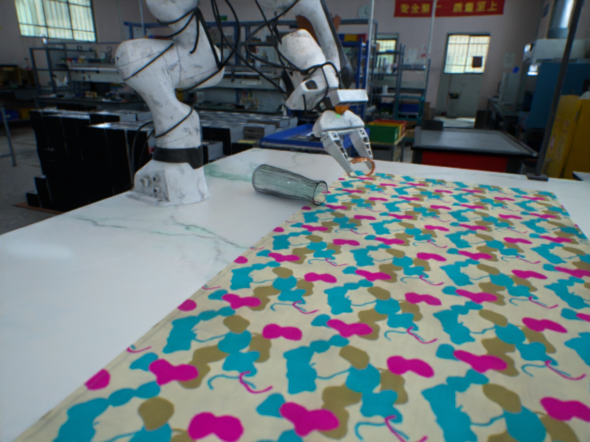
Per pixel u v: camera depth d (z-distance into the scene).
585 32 4.772
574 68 3.736
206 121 2.790
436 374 0.466
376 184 1.250
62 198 3.490
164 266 0.704
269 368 0.469
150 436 0.379
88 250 0.757
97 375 0.452
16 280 0.646
